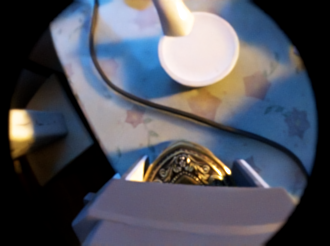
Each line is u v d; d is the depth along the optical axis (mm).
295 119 130
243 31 137
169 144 157
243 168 102
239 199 55
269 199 52
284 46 128
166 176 109
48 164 567
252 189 60
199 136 150
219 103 145
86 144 520
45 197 1168
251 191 58
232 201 54
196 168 104
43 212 1168
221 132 146
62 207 1124
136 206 54
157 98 158
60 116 518
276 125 134
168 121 156
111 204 55
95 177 1033
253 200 53
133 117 164
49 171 568
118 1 164
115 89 156
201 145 150
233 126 143
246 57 138
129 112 165
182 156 107
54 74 554
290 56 127
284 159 134
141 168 115
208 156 107
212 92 146
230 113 144
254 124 139
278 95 133
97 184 1033
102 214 51
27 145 431
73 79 180
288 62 128
